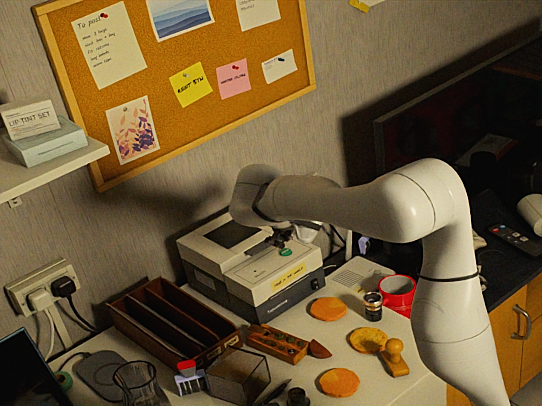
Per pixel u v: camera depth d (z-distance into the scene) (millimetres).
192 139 1667
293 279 1639
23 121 1257
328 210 1020
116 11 1428
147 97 1550
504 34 2262
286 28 1707
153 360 1600
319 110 1896
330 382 1478
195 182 1737
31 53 1370
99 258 1653
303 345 1550
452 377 1010
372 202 934
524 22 2303
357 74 1930
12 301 1546
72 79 1429
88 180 1555
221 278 1638
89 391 1549
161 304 1668
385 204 918
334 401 1453
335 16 1802
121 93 1508
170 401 1502
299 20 1722
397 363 1490
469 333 982
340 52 1861
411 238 928
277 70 1737
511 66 2010
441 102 1879
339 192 992
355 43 1881
